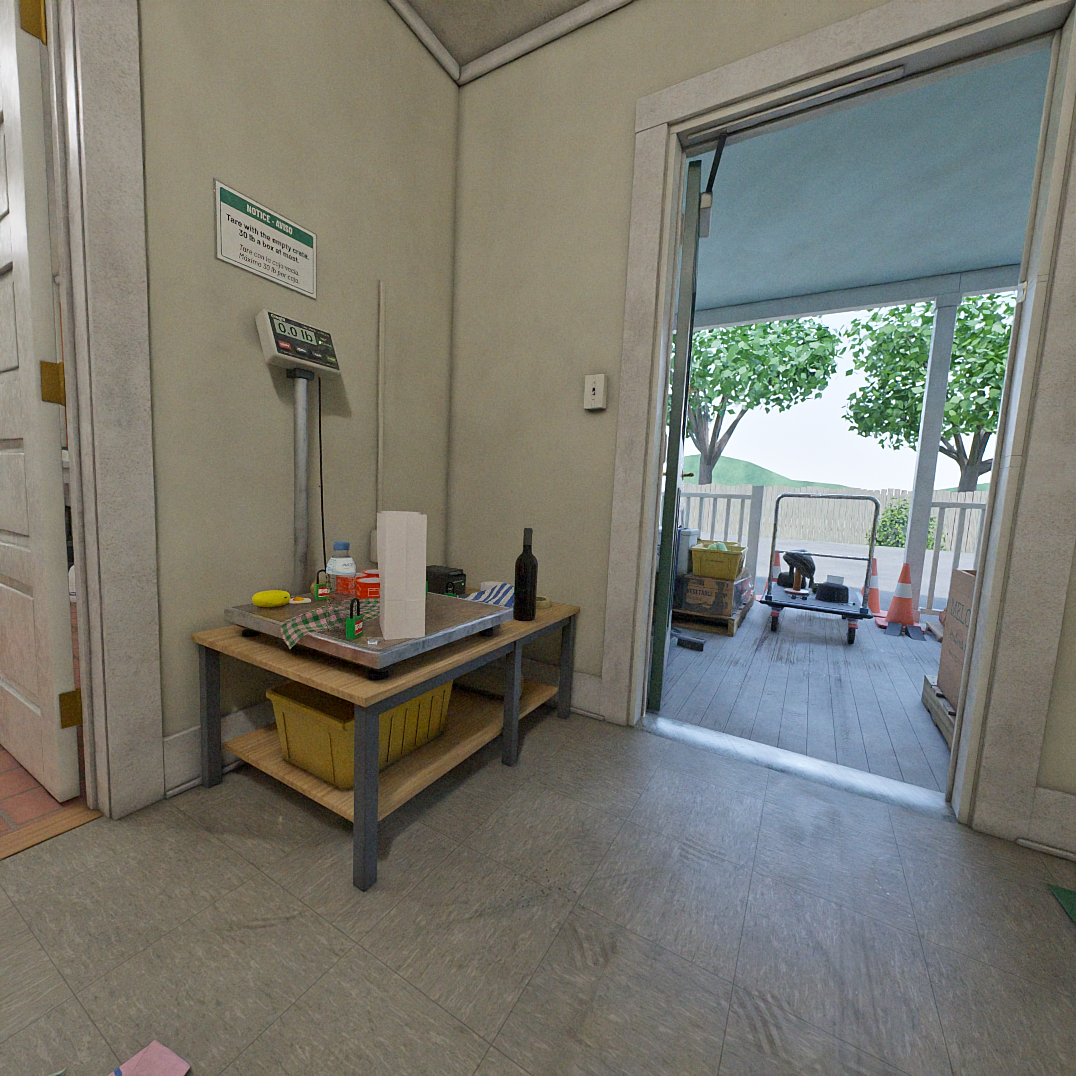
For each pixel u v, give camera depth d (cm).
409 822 121.1
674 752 160.7
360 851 99.1
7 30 104.6
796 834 123.3
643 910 98.4
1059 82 115.4
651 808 131.0
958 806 131.3
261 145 133.5
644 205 160.9
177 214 118.2
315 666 108.5
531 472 192.1
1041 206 118.3
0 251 116.2
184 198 119.1
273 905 95.6
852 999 82.5
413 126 179.0
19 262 110.1
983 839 124.7
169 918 91.7
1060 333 113.8
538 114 180.5
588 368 176.9
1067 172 112.9
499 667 204.2
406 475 192.0
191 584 128.4
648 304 162.4
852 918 98.8
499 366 196.5
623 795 136.2
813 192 253.9
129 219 108.8
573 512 183.8
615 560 174.3
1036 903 104.8
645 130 159.2
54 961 82.7
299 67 140.6
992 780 125.3
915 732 183.3
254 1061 69.8
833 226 283.7
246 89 128.9
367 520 177.2
